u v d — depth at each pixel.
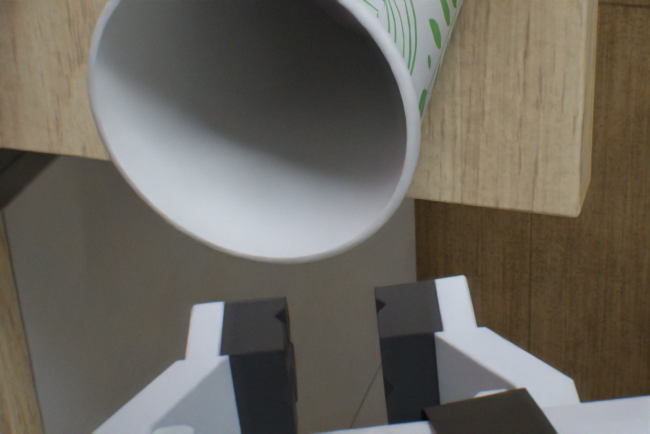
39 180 0.580
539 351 1.353
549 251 1.296
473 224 1.306
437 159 0.421
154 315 0.709
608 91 1.203
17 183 0.573
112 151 0.314
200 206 0.326
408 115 0.288
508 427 0.156
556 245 1.291
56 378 0.613
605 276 1.292
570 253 1.291
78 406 0.637
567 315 1.324
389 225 1.157
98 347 0.650
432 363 0.196
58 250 0.603
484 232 1.307
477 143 0.414
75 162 0.610
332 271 1.009
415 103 0.287
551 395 0.176
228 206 0.329
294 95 0.370
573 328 1.329
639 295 1.291
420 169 0.424
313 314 0.975
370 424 1.163
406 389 0.198
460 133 0.414
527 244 1.300
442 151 0.419
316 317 0.983
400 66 0.284
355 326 1.086
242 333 0.198
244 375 0.195
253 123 0.354
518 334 1.351
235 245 0.319
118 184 0.653
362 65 0.388
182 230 0.319
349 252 1.048
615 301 1.301
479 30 0.397
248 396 0.196
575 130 0.403
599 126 1.221
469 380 0.189
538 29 0.392
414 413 0.200
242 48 0.366
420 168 0.424
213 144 0.341
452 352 0.191
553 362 1.355
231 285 0.812
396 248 1.188
